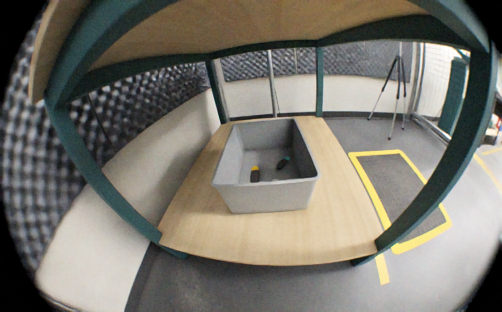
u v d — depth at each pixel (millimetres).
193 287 372
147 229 324
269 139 667
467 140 60
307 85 1226
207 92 1109
